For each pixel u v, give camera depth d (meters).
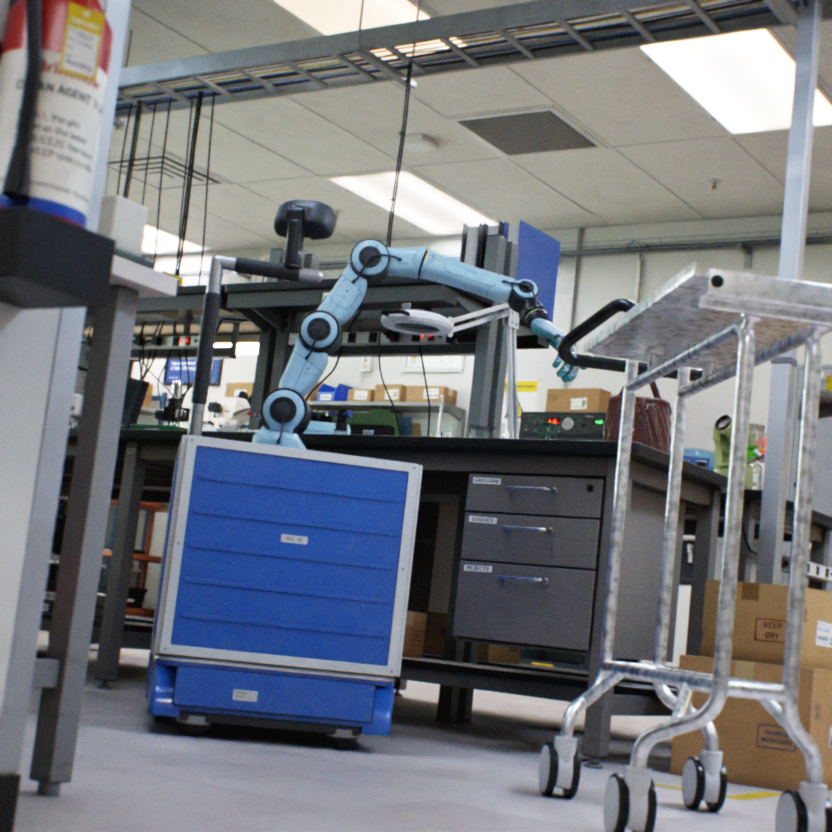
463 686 4.087
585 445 3.642
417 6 5.476
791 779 3.455
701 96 6.384
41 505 1.617
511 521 3.769
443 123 7.093
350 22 5.988
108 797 2.186
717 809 2.854
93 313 2.264
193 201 8.980
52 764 2.126
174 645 3.231
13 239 1.431
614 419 4.103
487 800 2.657
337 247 9.619
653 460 3.659
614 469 3.645
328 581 3.320
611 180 7.696
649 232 8.389
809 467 2.299
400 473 3.384
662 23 4.751
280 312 5.224
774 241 7.847
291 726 3.284
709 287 2.252
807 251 7.852
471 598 3.793
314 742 3.438
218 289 3.365
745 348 2.311
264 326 5.272
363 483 3.363
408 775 2.937
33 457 1.608
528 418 7.933
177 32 6.300
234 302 4.993
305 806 2.318
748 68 6.024
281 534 3.311
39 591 1.616
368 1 5.764
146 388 4.821
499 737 4.214
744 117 6.579
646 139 7.013
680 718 2.274
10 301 1.554
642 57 6.026
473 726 4.555
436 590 5.276
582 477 3.737
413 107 6.915
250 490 3.308
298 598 3.302
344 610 3.320
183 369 10.166
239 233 9.643
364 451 4.086
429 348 5.050
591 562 3.626
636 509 3.817
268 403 3.901
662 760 4.010
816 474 7.131
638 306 2.600
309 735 3.612
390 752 3.391
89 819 1.963
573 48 5.020
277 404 3.895
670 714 3.920
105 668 4.453
